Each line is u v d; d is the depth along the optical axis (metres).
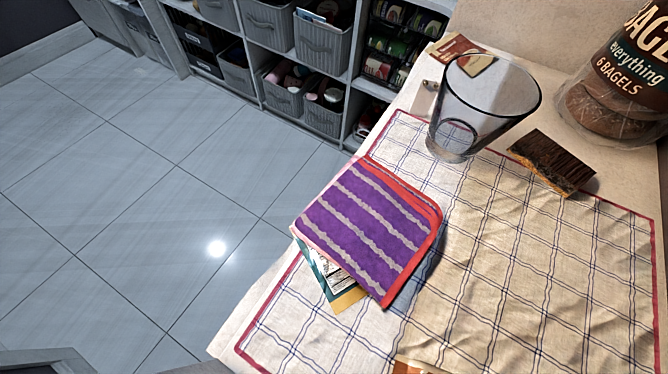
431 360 0.228
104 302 1.111
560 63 0.442
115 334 1.056
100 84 1.765
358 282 0.242
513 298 0.258
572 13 0.391
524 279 0.268
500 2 0.425
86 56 1.902
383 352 0.230
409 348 0.232
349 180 0.294
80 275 1.160
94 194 1.359
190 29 1.580
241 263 1.220
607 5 0.367
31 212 1.294
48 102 1.662
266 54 1.483
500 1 0.424
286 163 1.515
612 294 0.264
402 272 0.246
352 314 0.244
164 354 1.030
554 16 0.404
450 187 0.319
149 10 1.444
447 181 0.324
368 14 0.945
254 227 1.311
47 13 1.738
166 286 1.154
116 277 1.163
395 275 0.245
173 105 1.701
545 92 0.420
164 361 1.019
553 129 0.379
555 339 0.241
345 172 0.301
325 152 1.569
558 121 0.388
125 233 1.264
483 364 0.229
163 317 1.094
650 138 0.380
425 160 0.338
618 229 0.302
